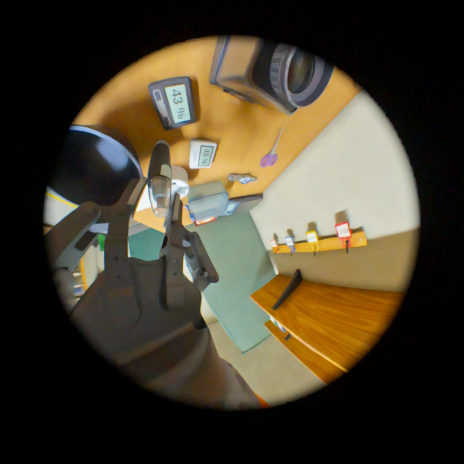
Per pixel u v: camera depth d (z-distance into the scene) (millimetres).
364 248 104
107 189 58
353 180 107
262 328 408
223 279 480
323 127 104
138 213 191
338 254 189
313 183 227
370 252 85
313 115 78
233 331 363
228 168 212
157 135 70
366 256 96
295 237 370
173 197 78
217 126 98
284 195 363
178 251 54
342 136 81
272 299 342
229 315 405
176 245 58
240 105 70
